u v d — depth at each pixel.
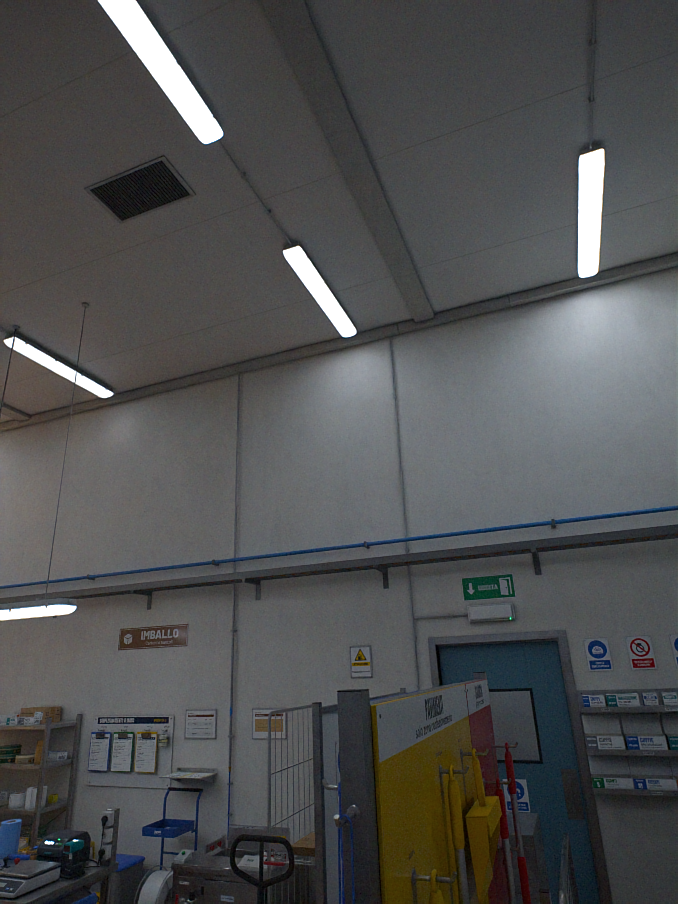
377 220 4.045
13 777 5.461
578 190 3.849
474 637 4.284
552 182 3.846
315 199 3.907
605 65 3.100
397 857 1.085
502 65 3.078
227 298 4.904
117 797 4.987
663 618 3.879
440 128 3.426
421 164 3.667
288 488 5.313
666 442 4.216
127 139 3.415
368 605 4.679
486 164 3.686
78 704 5.442
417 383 5.148
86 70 3.018
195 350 5.673
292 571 4.757
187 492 5.743
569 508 4.327
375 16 2.821
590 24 2.896
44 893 3.109
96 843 4.926
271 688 4.769
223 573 5.291
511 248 4.446
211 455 5.775
